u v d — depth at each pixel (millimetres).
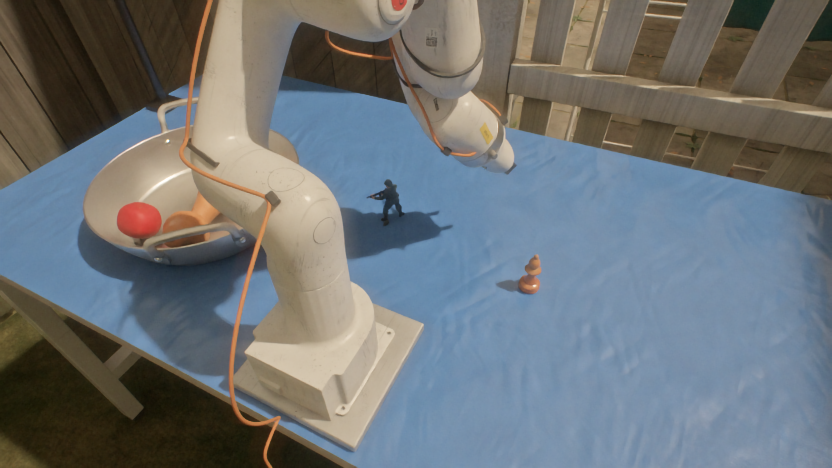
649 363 598
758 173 2010
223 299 690
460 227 784
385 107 1073
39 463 1248
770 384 575
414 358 612
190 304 685
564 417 551
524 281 679
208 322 662
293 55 1317
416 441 536
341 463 539
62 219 827
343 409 551
